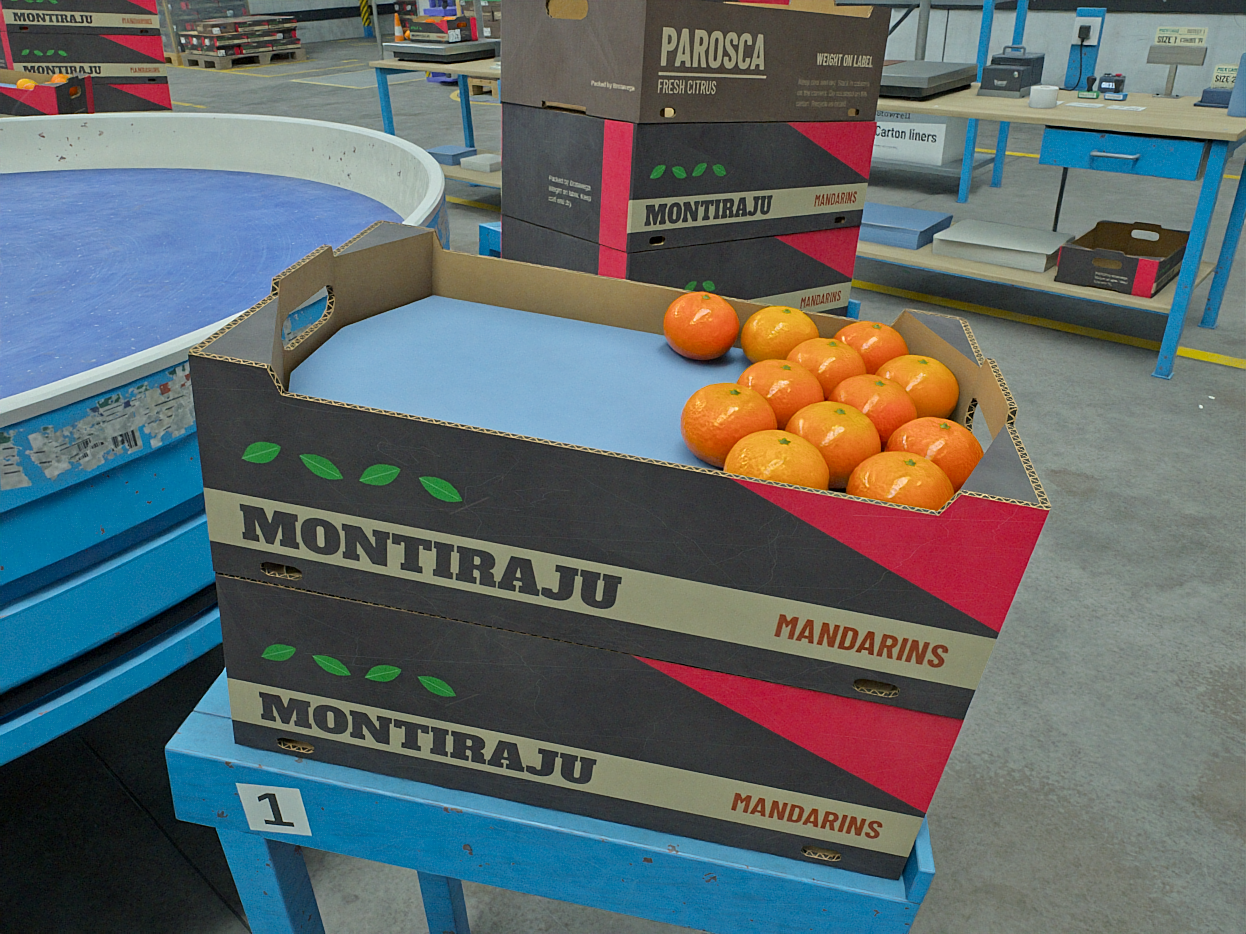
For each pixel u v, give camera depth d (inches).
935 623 22.27
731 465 22.23
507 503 22.45
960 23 283.26
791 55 51.56
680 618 23.31
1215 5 240.25
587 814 27.23
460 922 49.24
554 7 54.08
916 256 134.60
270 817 28.37
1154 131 106.53
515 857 27.68
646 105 46.11
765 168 53.14
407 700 26.07
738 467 21.99
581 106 52.15
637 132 46.38
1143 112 114.20
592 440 25.23
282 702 26.82
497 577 23.55
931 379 27.04
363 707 26.45
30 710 36.11
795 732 24.61
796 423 24.06
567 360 29.44
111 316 53.87
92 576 36.03
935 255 134.73
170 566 38.49
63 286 59.12
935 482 21.67
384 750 27.17
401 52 192.14
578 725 25.60
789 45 51.19
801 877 26.49
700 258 52.27
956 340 28.81
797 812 25.99
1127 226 128.99
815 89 53.78
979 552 21.19
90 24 127.95
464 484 22.37
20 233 71.02
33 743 36.18
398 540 23.46
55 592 35.16
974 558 21.28
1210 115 111.04
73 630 35.99
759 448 21.95
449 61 184.59
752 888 26.85
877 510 21.06
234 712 27.30
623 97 46.45
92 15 127.82
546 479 21.96
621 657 24.24
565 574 23.19
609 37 46.23
